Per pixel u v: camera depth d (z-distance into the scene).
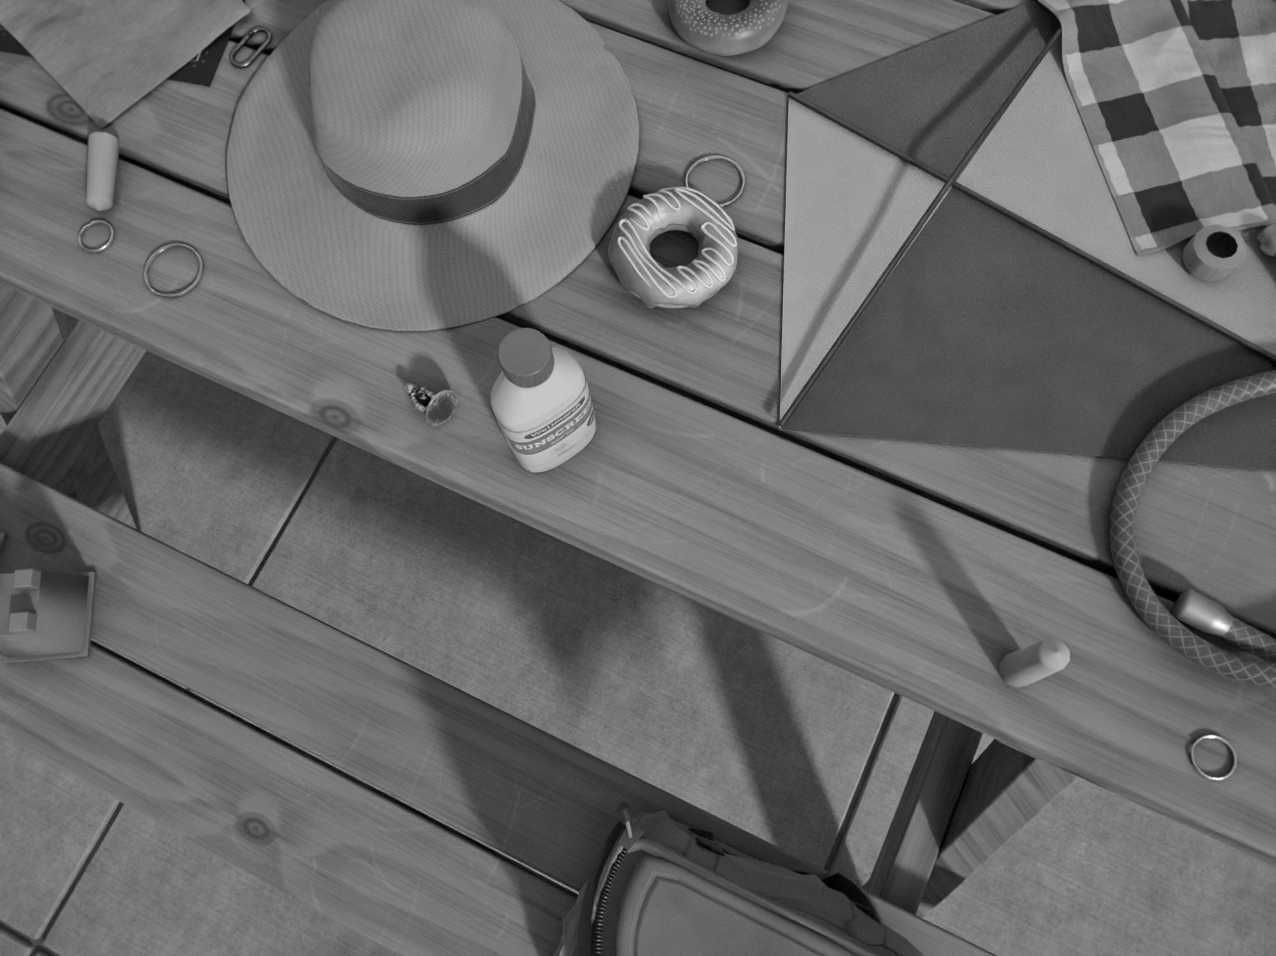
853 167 0.866
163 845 1.446
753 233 0.857
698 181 0.872
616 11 0.930
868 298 0.806
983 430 0.791
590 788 1.019
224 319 0.855
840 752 1.438
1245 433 0.780
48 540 1.126
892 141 0.872
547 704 1.478
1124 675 0.733
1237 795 0.706
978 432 0.791
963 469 0.785
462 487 0.805
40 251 0.884
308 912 1.410
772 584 0.766
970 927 1.363
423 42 0.789
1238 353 0.800
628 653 1.494
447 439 0.813
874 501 0.781
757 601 0.762
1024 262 0.832
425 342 0.840
